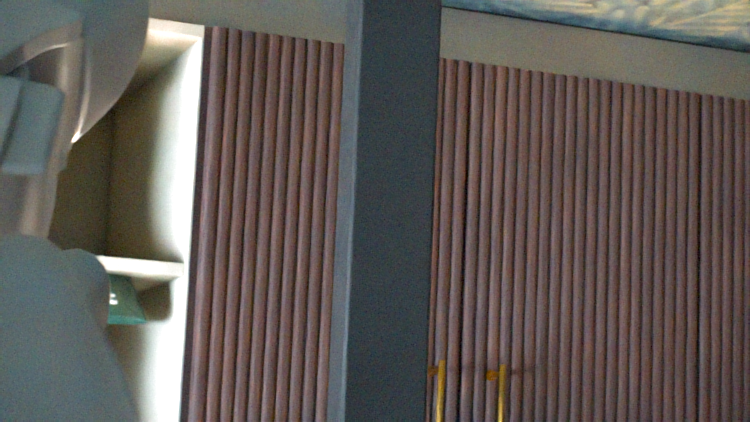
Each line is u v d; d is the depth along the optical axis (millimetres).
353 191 915
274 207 2375
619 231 2572
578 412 2500
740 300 2632
